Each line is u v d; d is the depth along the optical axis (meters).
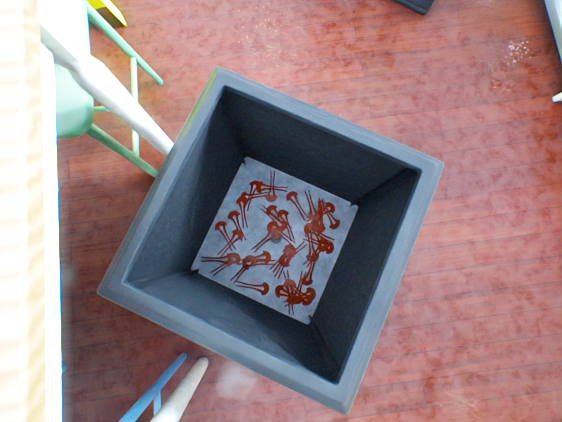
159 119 1.081
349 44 1.128
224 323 0.581
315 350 0.686
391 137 1.074
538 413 0.941
